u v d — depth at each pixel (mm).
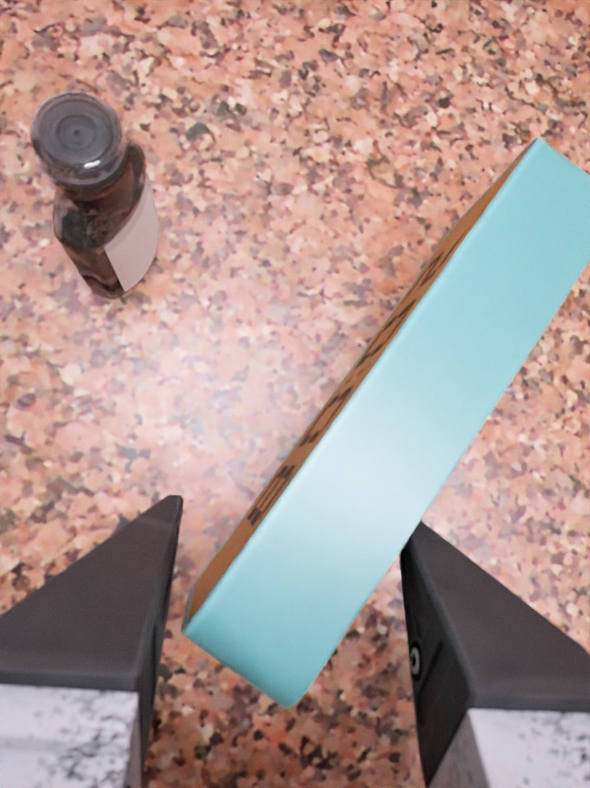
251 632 133
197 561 194
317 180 218
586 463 216
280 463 202
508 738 99
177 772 184
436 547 144
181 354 203
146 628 106
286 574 136
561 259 156
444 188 224
